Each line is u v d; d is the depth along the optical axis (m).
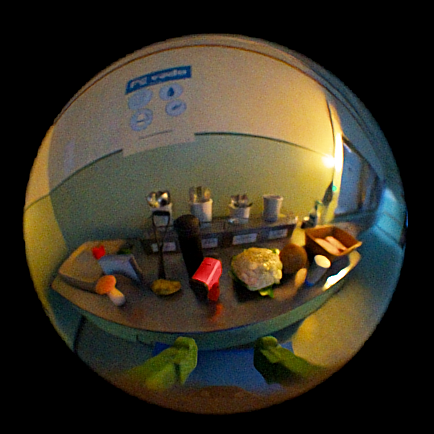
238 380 0.132
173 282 0.330
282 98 0.390
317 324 0.575
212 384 0.123
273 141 0.533
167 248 0.516
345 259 0.345
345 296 0.670
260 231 0.541
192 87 0.346
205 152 0.535
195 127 0.468
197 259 0.324
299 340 0.513
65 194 0.423
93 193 0.503
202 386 0.114
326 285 0.273
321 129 0.479
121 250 0.422
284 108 0.428
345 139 0.523
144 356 0.444
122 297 0.255
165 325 0.228
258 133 0.509
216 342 0.375
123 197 0.563
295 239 0.572
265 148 0.551
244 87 0.363
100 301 0.239
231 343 0.449
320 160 0.597
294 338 0.550
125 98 0.287
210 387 0.105
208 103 0.409
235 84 0.352
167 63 0.202
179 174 0.567
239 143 0.530
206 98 0.392
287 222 0.551
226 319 0.252
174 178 0.572
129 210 0.603
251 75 0.309
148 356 0.456
